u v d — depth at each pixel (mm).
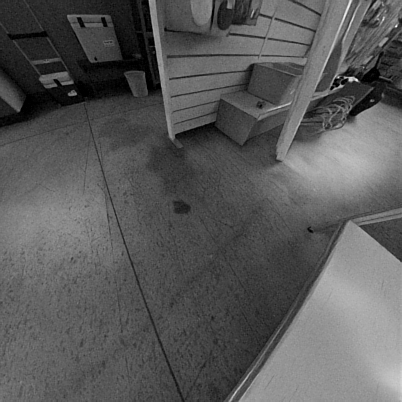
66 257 519
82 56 1338
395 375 232
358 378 231
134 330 408
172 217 657
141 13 1119
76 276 484
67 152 902
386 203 797
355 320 289
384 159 1121
